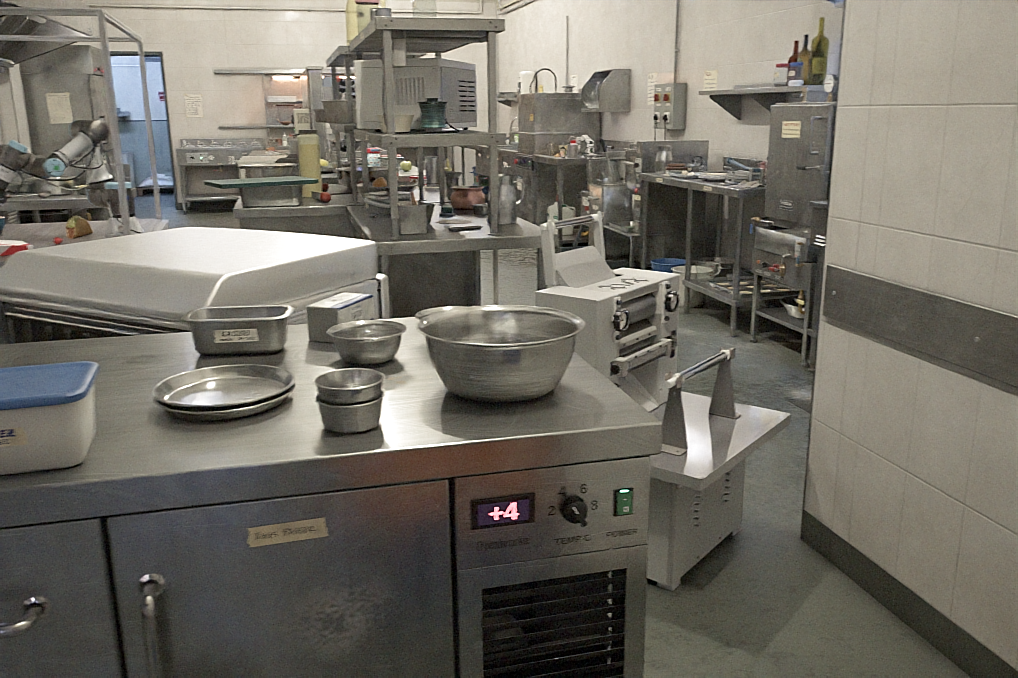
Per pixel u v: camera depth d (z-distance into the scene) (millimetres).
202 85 11823
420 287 4428
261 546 1034
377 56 4326
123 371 1351
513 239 3129
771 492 3038
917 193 2102
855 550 2444
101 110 9188
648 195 6219
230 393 1208
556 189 8814
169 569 1012
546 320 1313
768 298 5099
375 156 6423
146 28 11488
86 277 1969
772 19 5667
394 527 1071
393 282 4386
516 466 1075
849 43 2310
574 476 1117
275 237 2344
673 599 2380
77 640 1005
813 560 2579
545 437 1075
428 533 1084
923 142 2070
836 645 2170
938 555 2121
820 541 2609
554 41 10114
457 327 1315
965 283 1973
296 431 1090
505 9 12136
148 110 3727
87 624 1003
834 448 2506
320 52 12097
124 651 1054
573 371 1330
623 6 8054
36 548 968
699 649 2159
